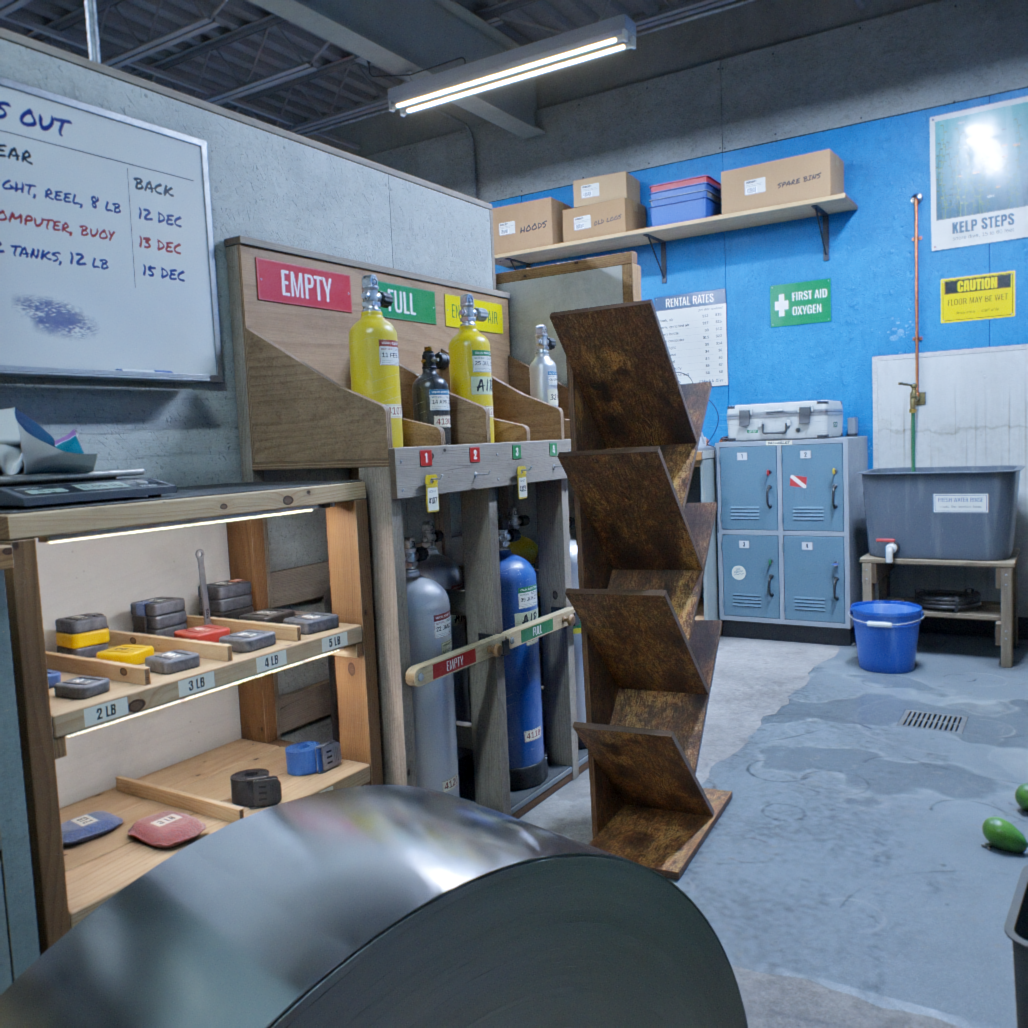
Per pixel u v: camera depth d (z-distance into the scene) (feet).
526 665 8.091
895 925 5.914
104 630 5.660
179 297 6.596
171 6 14.747
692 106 15.322
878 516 12.616
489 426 7.400
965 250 13.353
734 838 7.278
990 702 10.474
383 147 19.007
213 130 6.894
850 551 13.291
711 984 2.566
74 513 4.506
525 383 10.058
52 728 4.418
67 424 5.912
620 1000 2.256
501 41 15.801
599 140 16.285
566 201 16.751
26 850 4.137
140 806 5.826
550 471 8.133
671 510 6.905
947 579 13.899
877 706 10.512
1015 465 12.866
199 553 6.776
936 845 7.004
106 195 6.094
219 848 2.102
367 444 6.402
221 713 6.961
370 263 8.134
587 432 7.329
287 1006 1.565
